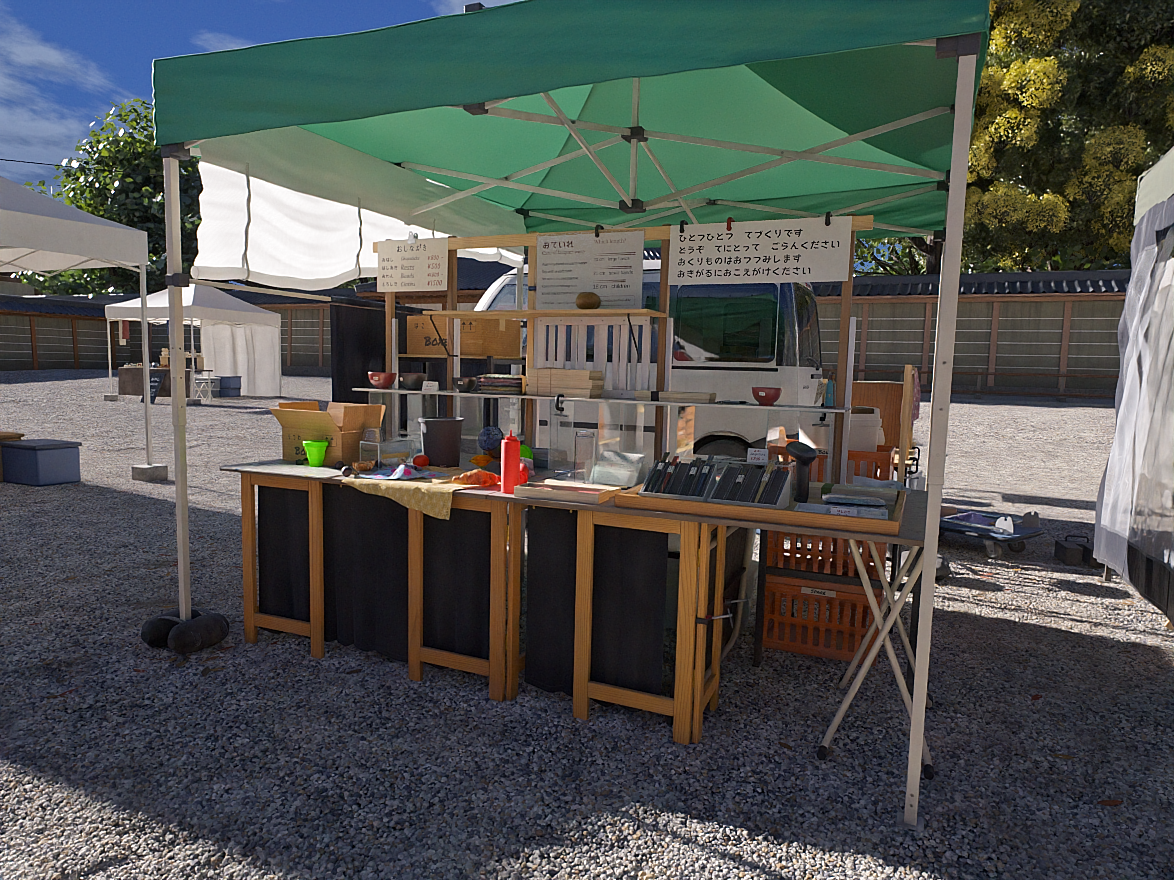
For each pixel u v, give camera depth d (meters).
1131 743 2.192
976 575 4.019
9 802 1.773
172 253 2.576
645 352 2.792
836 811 1.809
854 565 2.989
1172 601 2.800
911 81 2.504
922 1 1.589
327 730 2.138
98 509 5.118
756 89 3.358
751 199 4.155
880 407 3.488
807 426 2.799
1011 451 10.332
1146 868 1.625
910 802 1.753
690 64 1.795
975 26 1.551
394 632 2.562
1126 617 3.359
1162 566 2.959
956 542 4.857
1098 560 3.802
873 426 2.777
